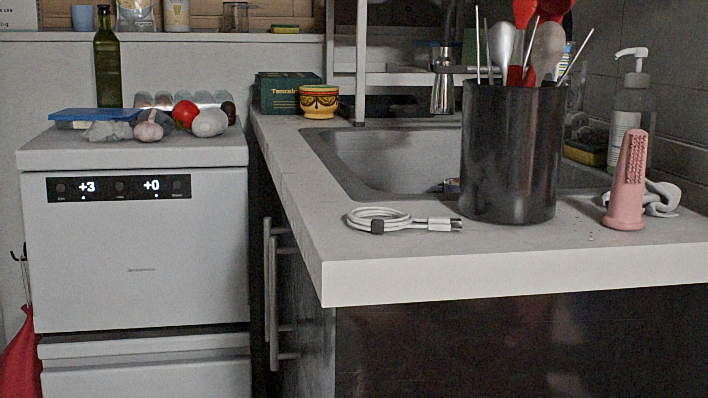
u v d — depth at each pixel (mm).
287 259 1146
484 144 737
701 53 975
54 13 1861
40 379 1439
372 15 1944
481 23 1786
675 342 735
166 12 1756
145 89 1759
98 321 1373
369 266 639
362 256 644
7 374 1376
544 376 712
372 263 638
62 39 1680
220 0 1910
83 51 1707
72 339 1391
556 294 690
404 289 651
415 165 1427
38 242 1312
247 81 1804
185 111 1447
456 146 1434
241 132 1502
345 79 1853
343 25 1933
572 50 1177
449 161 1439
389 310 658
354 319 653
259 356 2003
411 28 1972
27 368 1399
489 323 683
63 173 1292
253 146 1849
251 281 1942
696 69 987
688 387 754
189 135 1452
